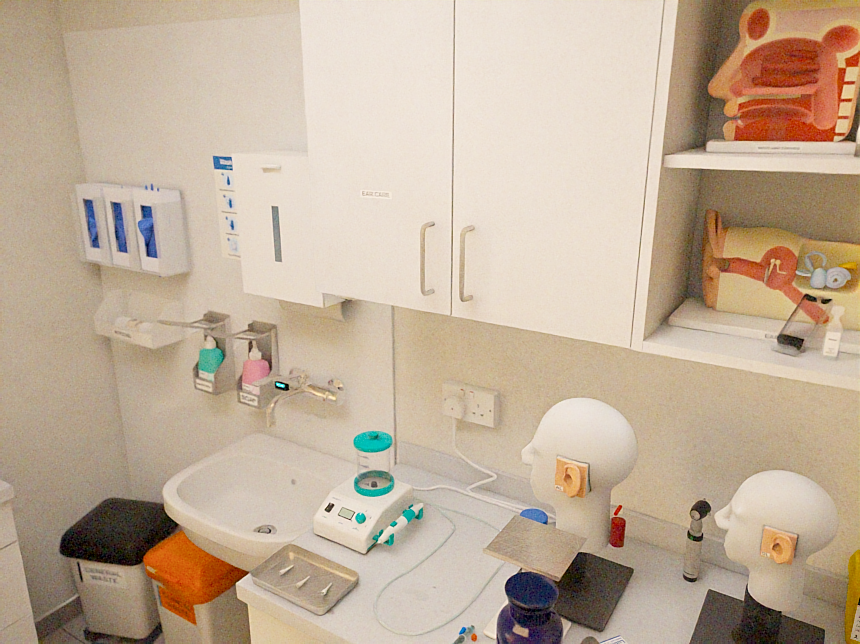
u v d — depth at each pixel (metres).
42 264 2.250
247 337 1.916
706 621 1.264
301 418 2.033
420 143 1.217
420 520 1.595
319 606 1.320
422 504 1.568
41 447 2.347
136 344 2.186
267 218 1.678
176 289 2.197
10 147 2.113
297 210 1.618
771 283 1.145
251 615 1.430
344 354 1.872
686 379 1.392
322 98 1.308
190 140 1.985
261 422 2.138
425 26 1.154
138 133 2.101
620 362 1.459
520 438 1.645
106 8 2.050
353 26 1.231
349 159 1.311
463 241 1.178
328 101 1.303
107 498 2.518
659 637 1.247
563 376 1.540
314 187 1.376
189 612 2.153
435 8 1.136
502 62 1.098
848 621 1.223
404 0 1.163
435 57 1.159
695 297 1.284
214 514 1.937
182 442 2.398
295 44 1.694
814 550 1.096
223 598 2.174
